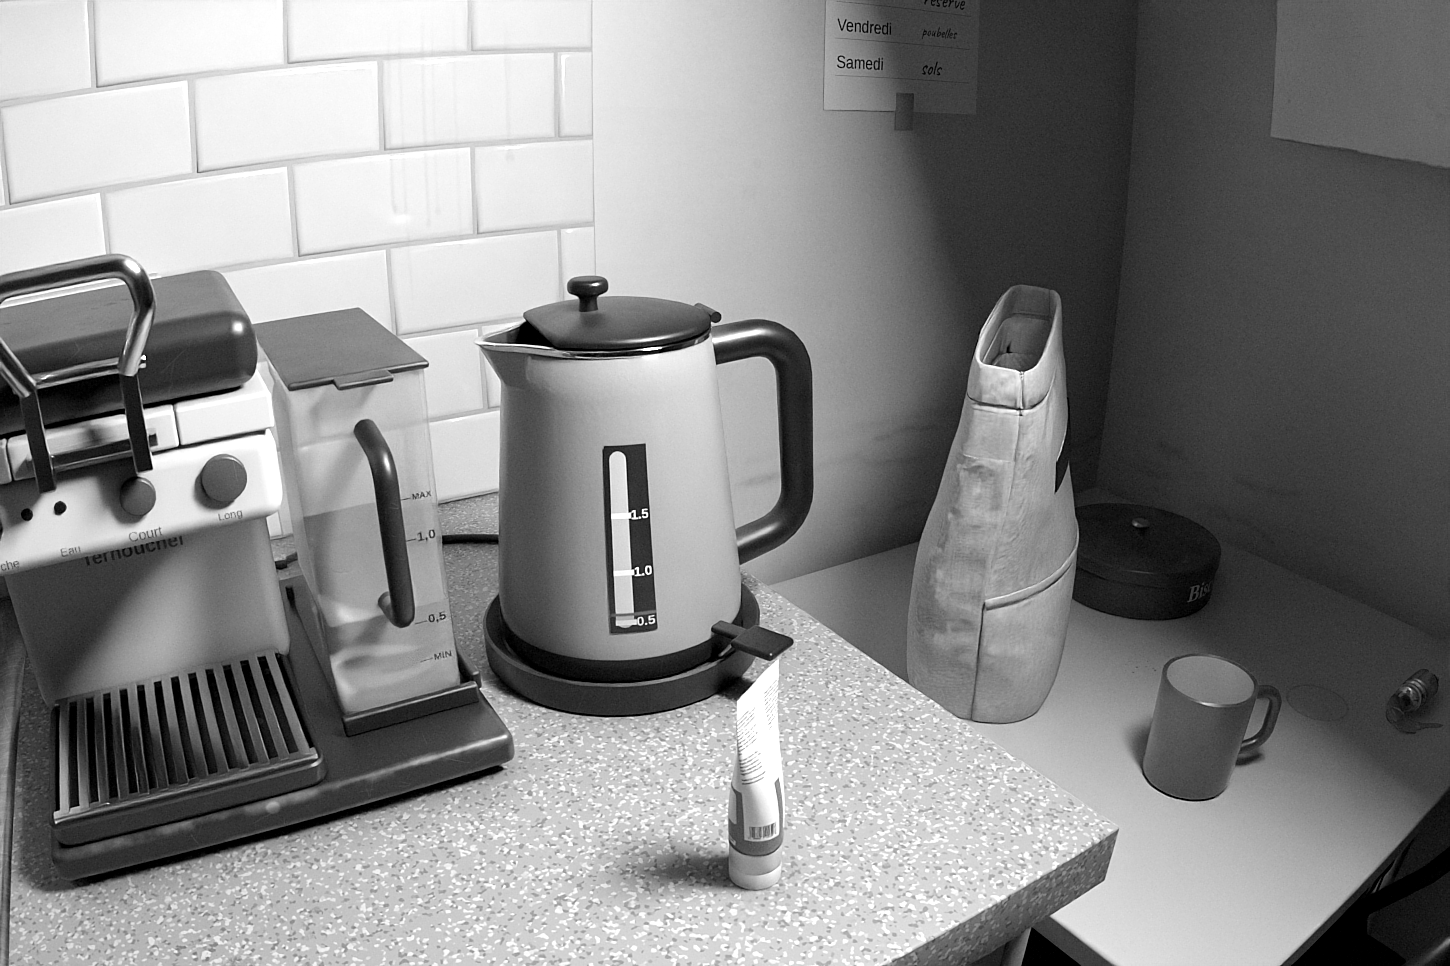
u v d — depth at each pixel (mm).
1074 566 877
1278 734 828
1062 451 792
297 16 681
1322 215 1032
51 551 373
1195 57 1120
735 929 439
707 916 447
